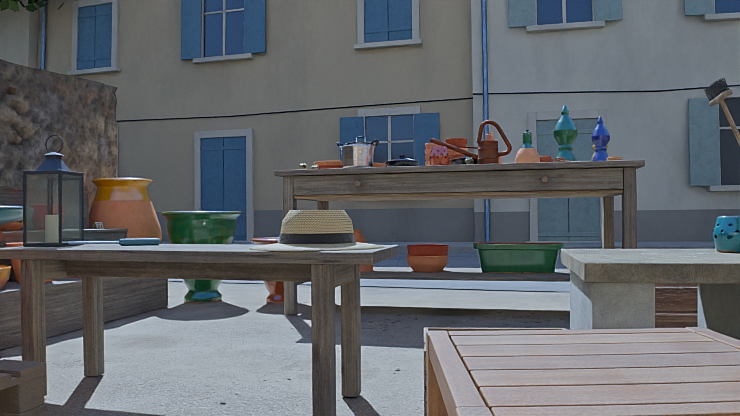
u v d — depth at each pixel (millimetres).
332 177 3061
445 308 3311
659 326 1936
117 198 3682
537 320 2886
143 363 2073
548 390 582
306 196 3117
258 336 2570
